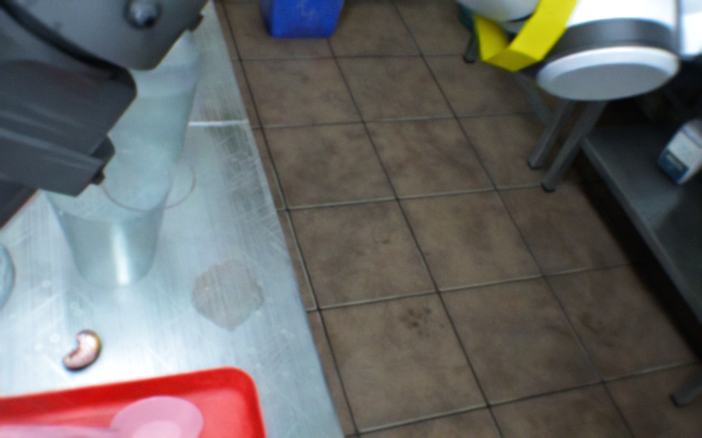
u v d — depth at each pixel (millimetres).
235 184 647
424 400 1517
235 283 577
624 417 1588
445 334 1639
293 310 571
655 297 1844
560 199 2019
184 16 284
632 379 1660
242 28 2248
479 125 2165
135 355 519
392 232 1812
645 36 390
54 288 541
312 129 2004
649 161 1850
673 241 1668
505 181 2022
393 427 1465
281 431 503
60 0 254
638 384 1654
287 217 1775
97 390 476
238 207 630
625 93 445
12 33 269
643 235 1696
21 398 460
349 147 1986
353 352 1560
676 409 1630
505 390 1573
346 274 1696
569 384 1617
